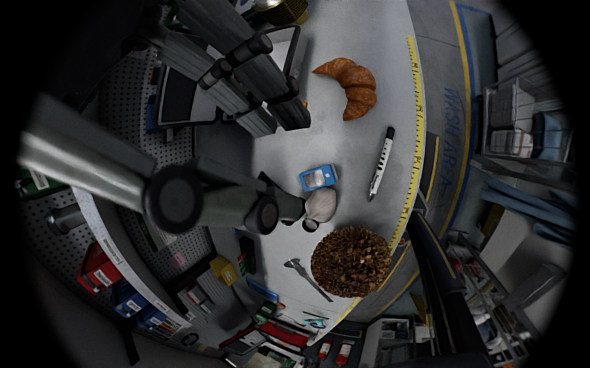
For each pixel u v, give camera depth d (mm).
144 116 195
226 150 354
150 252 291
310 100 224
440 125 566
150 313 135
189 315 412
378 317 1479
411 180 193
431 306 201
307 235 329
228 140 340
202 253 575
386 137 185
